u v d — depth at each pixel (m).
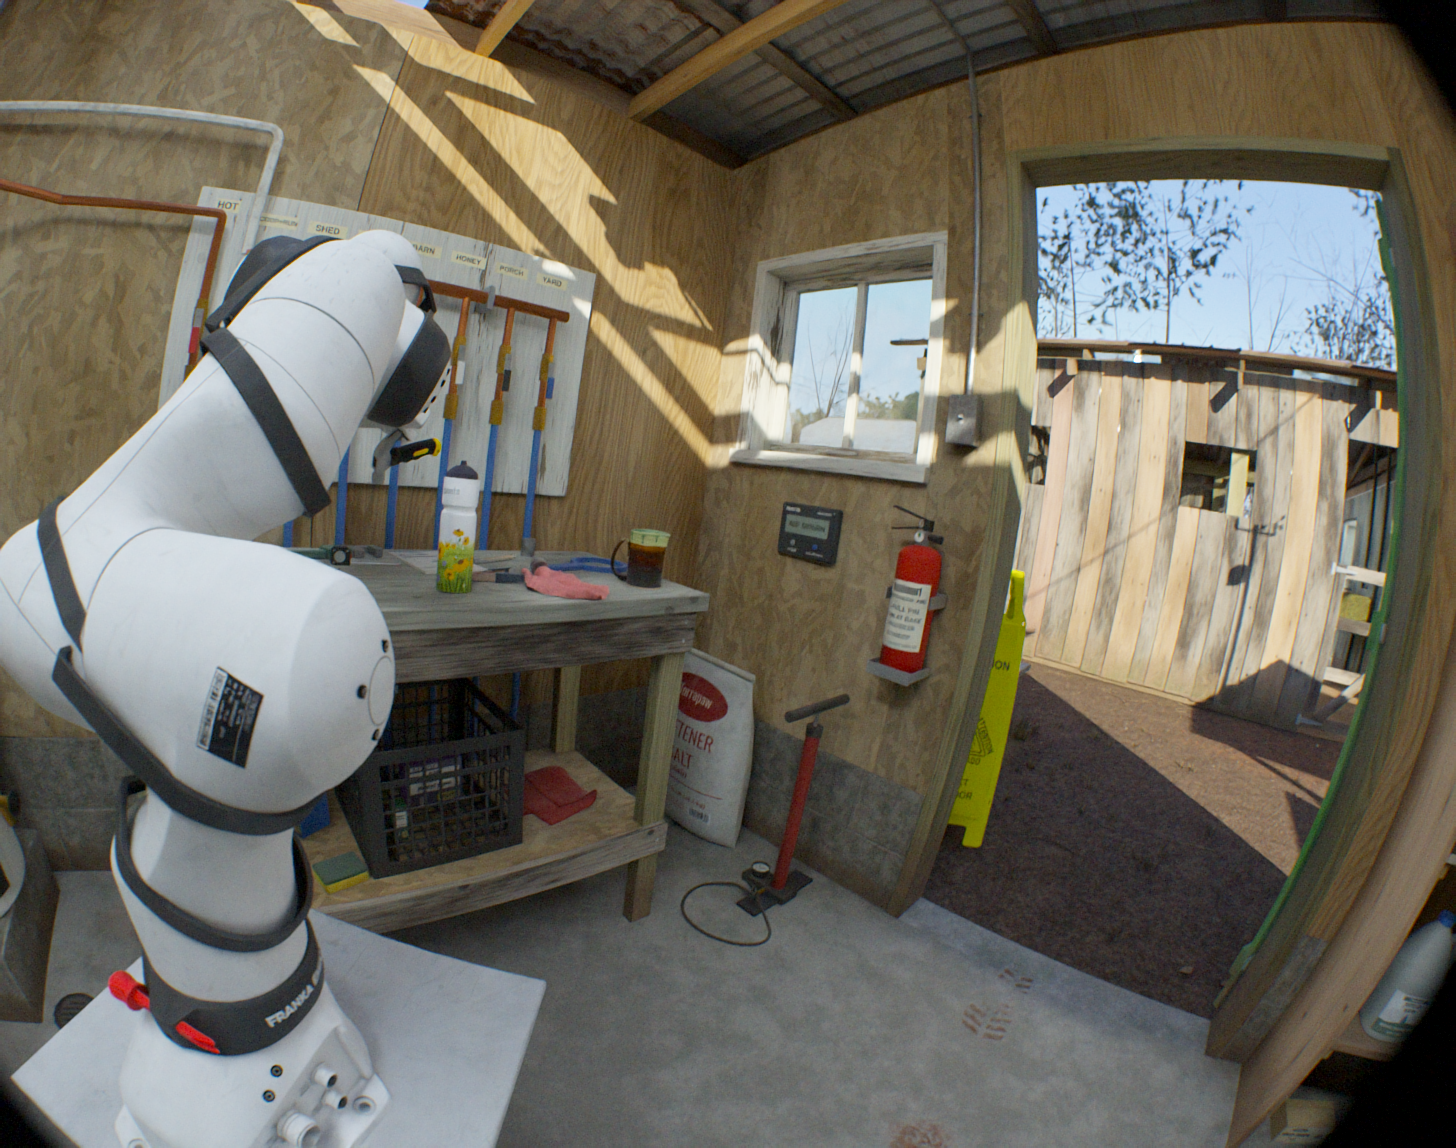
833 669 1.580
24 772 0.711
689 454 1.913
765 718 1.758
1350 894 0.499
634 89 1.579
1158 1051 0.700
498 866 1.022
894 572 1.449
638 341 1.708
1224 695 3.036
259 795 0.182
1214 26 0.682
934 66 1.289
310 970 0.238
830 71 1.413
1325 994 0.405
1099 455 3.895
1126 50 0.845
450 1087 0.274
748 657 1.820
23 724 0.720
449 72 1.149
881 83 1.416
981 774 1.737
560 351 1.528
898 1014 0.995
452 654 0.883
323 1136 0.192
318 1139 0.175
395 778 1.224
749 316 1.842
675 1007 1.015
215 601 0.174
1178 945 1.044
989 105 1.167
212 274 0.887
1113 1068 0.700
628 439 1.747
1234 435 3.037
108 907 0.749
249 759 0.172
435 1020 0.334
